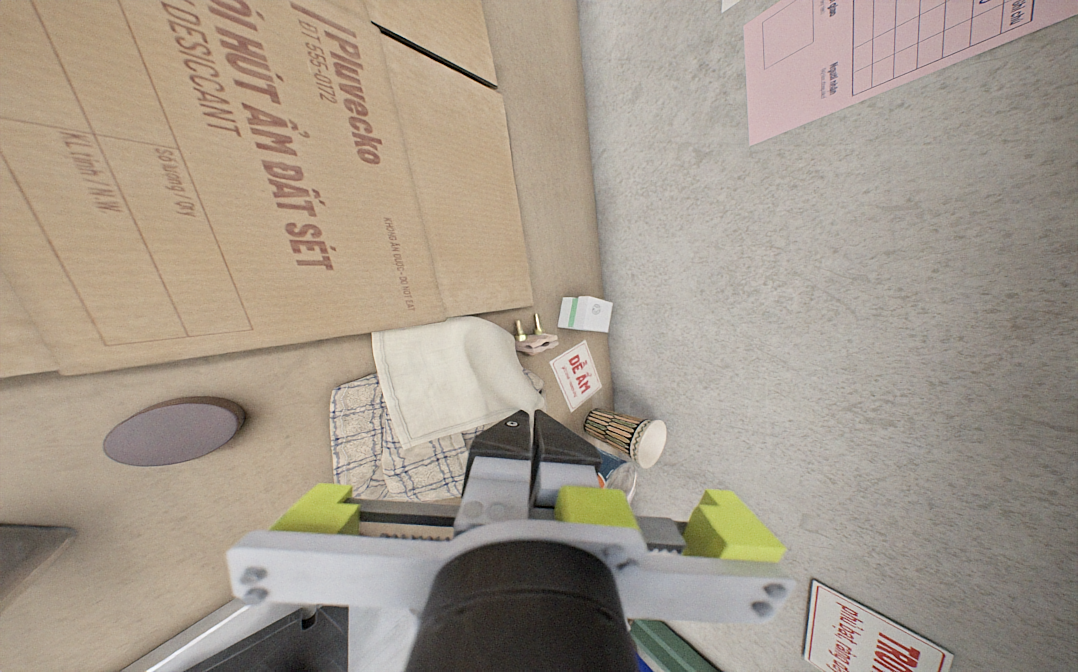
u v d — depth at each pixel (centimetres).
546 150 35.0
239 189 16.3
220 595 18.1
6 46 11.5
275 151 17.2
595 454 11.2
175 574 16.7
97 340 13.4
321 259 19.1
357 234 20.4
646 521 9.2
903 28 20.3
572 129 38.0
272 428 19.2
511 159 31.4
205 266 15.6
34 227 12.2
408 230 22.8
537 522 7.5
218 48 15.3
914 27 20.0
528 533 7.1
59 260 12.6
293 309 18.3
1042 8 16.8
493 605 5.7
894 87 21.2
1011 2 17.4
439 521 9.4
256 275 17.0
